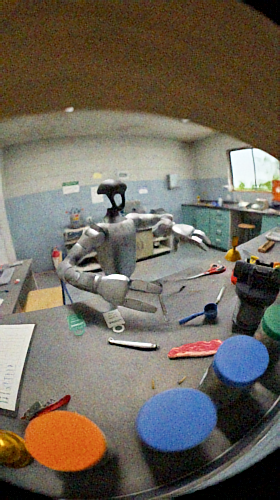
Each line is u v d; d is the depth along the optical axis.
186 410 0.096
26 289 1.594
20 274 1.207
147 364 0.284
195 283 0.566
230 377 0.117
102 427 0.146
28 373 0.260
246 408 0.101
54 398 0.205
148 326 0.404
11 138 2.078
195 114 0.082
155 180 3.383
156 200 3.482
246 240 2.688
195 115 0.084
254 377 0.098
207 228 3.072
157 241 3.194
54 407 0.182
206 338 0.315
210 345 0.282
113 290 0.436
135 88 0.057
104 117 2.091
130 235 0.776
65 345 0.360
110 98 0.066
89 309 0.511
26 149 2.469
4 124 1.571
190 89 0.054
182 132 2.833
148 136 3.131
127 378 0.255
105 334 0.395
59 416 0.102
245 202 2.551
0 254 2.272
